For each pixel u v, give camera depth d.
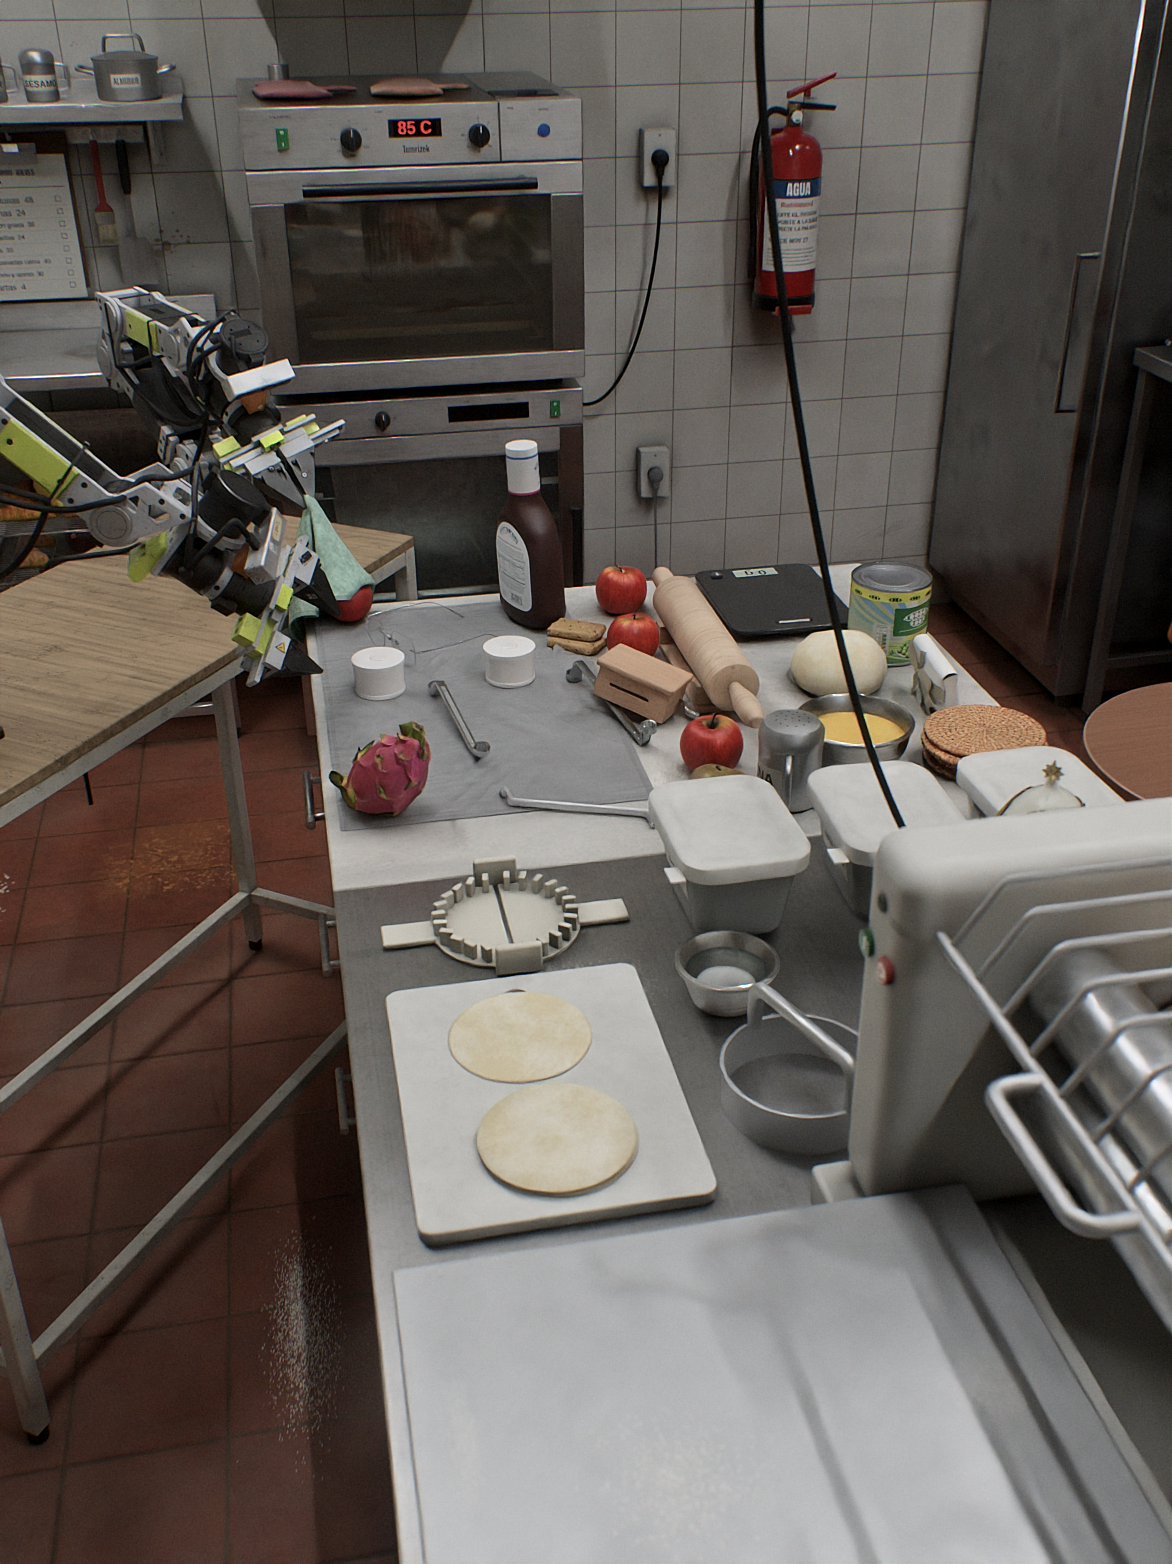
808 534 4.205
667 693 1.775
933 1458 0.853
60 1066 2.654
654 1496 0.834
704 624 1.877
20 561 1.710
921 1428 0.870
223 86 3.423
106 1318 2.178
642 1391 0.892
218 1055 2.674
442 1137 1.185
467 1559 0.804
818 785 1.493
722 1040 1.302
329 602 1.845
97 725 1.834
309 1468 1.965
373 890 1.508
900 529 4.252
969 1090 1.000
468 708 1.852
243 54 3.401
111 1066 2.653
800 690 1.887
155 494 1.665
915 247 3.888
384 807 1.600
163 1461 1.978
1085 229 3.302
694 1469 0.848
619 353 3.870
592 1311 0.943
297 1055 2.671
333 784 1.657
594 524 4.072
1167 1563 0.801
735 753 1.678
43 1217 2.348
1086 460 3.462
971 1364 0.907
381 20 3.421
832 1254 0.981
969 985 0.882
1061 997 0.925
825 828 1.499
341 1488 1.940
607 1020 1.308
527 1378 0.901
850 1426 0.871
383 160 2.949
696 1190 1.133
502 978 1.361
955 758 1.668
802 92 3.558
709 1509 0.827
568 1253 0.984
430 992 1.344
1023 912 0.938
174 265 3.575
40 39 3.317
